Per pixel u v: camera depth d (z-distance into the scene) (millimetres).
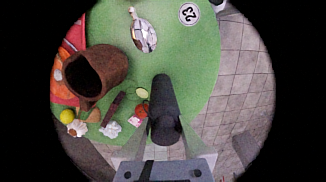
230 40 975
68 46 293
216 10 720
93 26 278
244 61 1090
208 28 296
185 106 448
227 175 3127
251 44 988
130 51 325
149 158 1162
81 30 261
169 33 303
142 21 264
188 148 108
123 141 561
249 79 1212
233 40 974
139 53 330
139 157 110
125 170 76
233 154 2223
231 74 1171
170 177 70
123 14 269
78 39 287
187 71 367
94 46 219
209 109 1434
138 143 120
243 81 1224
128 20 279
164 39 311
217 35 307
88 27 277
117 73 239
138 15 273
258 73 1170
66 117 387
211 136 1762
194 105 447
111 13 265
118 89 393
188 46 324
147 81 381
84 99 213
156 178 70
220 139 1833
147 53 331
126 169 77
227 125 1636
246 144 1574
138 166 80
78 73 228
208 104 1387
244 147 1550
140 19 263
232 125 1646
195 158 92
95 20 269
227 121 1585
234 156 2292
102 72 182
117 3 252
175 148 1897
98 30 286
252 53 1040
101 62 189
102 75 182
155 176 71
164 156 1172
